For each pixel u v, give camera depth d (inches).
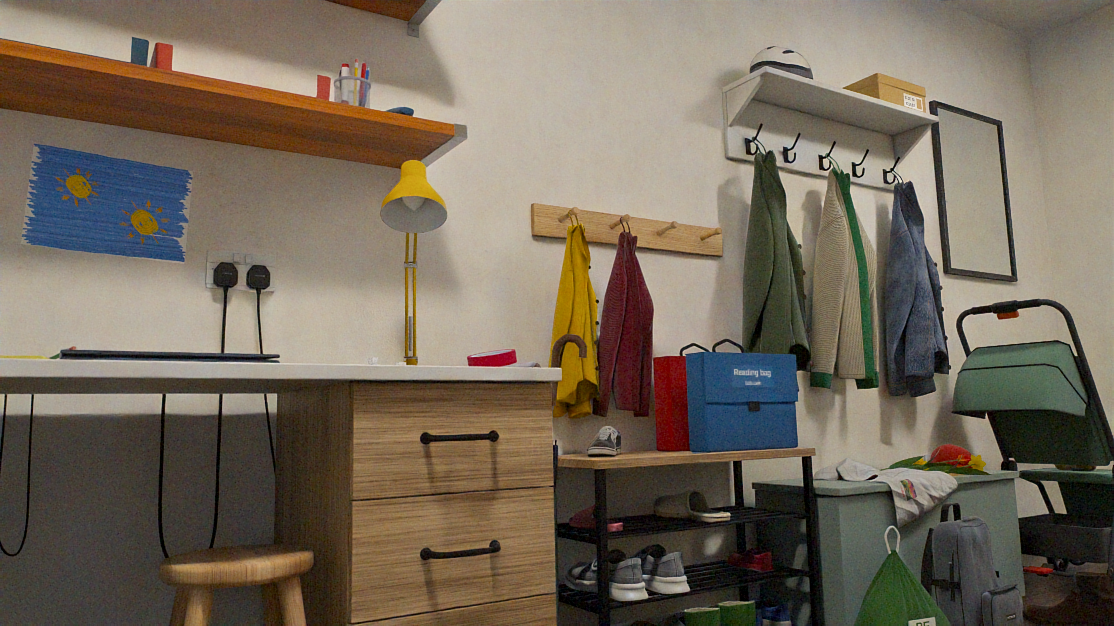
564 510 85.71
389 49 81.60
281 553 52.00
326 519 55.09
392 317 78.25
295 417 63.54
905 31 130.05
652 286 95.84
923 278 113.86
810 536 87.47
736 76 107.93
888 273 116.73
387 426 52.49
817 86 104.36
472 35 86.97
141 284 67.05
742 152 105.72
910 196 116.69
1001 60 144.79
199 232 69.93
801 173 112.43
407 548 52.19
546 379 58.35
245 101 62.90
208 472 67.96
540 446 58.30
